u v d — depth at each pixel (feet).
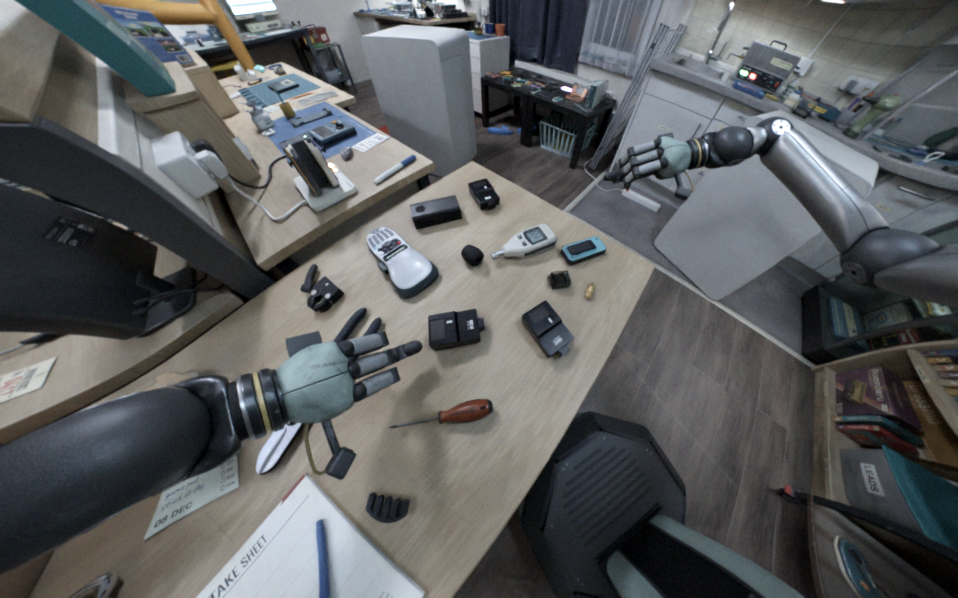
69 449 0.328
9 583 0.629
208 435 0.457
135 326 0.890
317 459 0.885
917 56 2.970
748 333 3.966
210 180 1.105
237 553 0.655
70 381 0.893
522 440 1.011
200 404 0.470
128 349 0.986
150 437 0.371
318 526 0.719
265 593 0.614
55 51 0.993
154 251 1.170
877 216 0.930
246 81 3.438
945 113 3.028
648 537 1.646
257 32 5.946
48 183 0.617
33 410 0.835
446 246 1.620
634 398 3.274
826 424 2.809
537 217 1.848
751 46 3.549
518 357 1.228
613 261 1.647
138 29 1.864
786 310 4.304
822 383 3.294
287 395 0.587
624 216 5.554
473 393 1.112
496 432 1.023
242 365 1.058
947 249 0.753
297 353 0.686
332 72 8.070
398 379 0.873
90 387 0.884
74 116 0.762
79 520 0.327
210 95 2.366
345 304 1.319
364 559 0.697
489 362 1.203
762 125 1.238
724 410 3.194
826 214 1.060
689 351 3.727
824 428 2.802
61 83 0.875
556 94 5.992
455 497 0.868
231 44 3.753
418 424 1.015
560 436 1.029
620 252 1.700
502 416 1.063
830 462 2.506
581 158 6.930
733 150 1.290
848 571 1.800
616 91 6.467
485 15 7.133
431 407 1.061
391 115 4.875
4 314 0.675
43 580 0.644
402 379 1.120
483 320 1.257
